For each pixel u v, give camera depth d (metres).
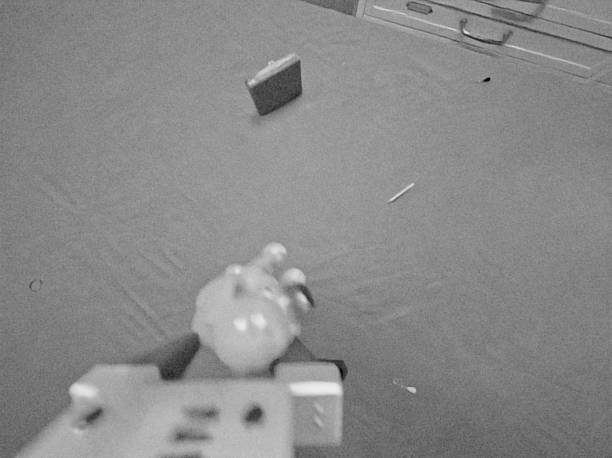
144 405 0.064
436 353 0.415
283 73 0.401
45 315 0.434
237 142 0.474
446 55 0.494
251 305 0.086
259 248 0.445
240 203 0.457
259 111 0.462
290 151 0.470
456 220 0.446
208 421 0.059
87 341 0.427
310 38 0.504
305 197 0.457
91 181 0.468
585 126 0.468
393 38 0.501
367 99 0.483
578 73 0.622
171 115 0.485
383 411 0.404
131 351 0.423
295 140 0.473
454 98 0.480
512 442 0.394
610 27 0.511
